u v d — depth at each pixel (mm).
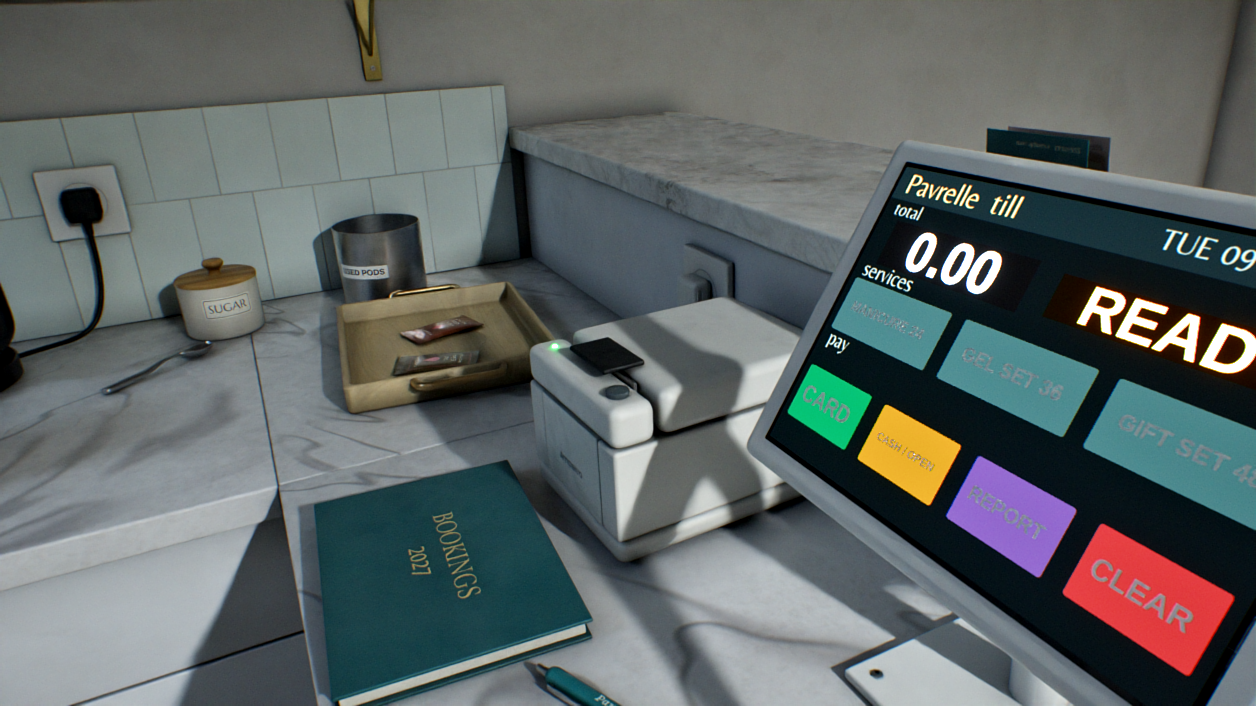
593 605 545
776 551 592
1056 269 359
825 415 434
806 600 543
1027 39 1672
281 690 774
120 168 1031
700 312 684
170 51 1026
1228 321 299
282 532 727
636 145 1035
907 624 519
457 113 1197
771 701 465
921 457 380
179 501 680
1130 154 1931
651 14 1295
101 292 1040
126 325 1083
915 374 399
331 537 593
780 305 723
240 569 720
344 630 503
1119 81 1836
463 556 567
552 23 1229
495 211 1269
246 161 1093
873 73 1524
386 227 1168
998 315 374
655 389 555
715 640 511
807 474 433
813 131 1504
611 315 1057
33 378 930
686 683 480
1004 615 328
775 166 871
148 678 713
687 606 541
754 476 610
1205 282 310
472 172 1234
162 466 735
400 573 552
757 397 587
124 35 1000
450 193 1229
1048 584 318
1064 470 328
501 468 675
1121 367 324
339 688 460
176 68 1034
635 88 1321
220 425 805
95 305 1065
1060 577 316
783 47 1421
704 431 572
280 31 1073
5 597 642
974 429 365
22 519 663
